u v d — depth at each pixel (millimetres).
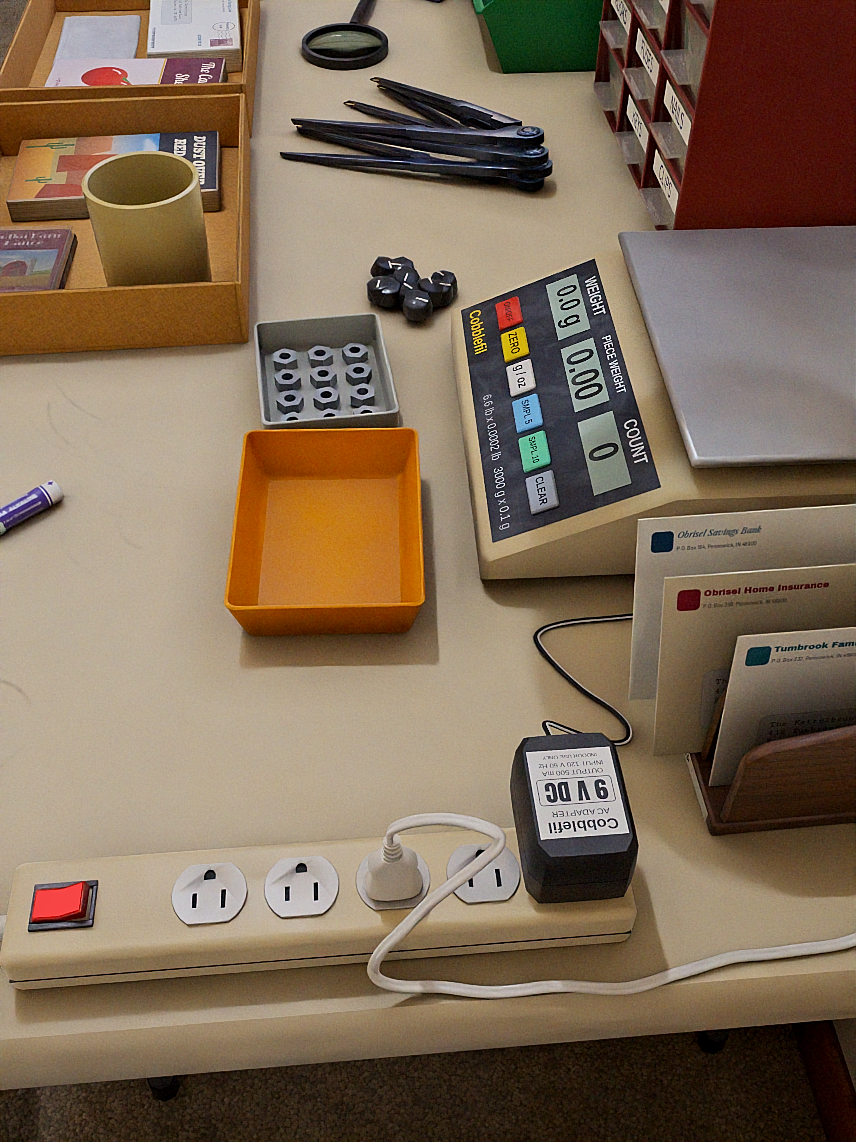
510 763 591
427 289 851
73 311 804
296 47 1193
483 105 1104
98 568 683
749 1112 1174
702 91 817
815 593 550
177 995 507
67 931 495
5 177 995
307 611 621
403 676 629
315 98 1112
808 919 533
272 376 807
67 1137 1155
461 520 713
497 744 599
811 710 545
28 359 823
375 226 951
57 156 980
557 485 662
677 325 698
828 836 563
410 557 671
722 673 564
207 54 1125
